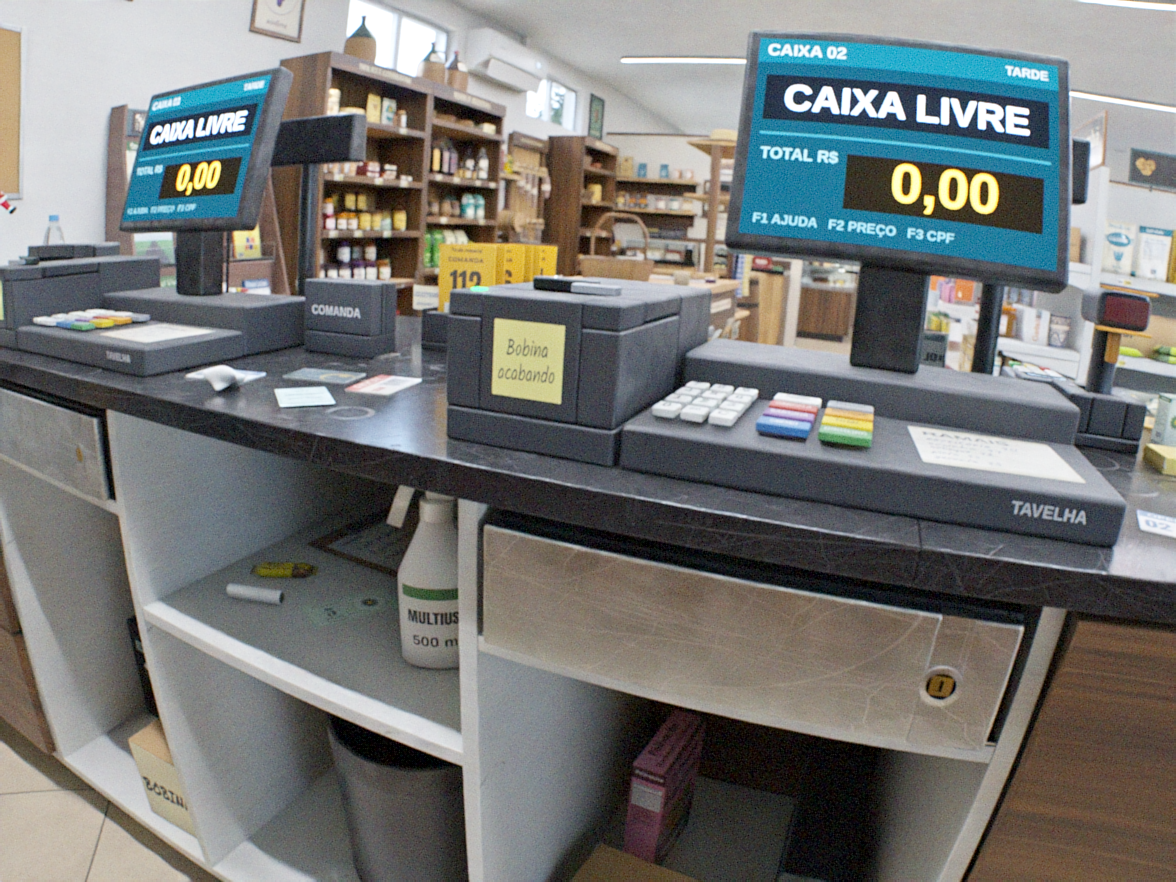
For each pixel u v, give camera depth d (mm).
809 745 1234
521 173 5883
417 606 772
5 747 1210
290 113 3378
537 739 793
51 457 826
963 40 4387
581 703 927
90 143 2449
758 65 685
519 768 752
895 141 639
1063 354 2215
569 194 6458
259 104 909
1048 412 596
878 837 913
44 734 1070
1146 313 678
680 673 540
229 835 982
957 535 469
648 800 1023
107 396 727
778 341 7061
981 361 777
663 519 511
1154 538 466
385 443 595
